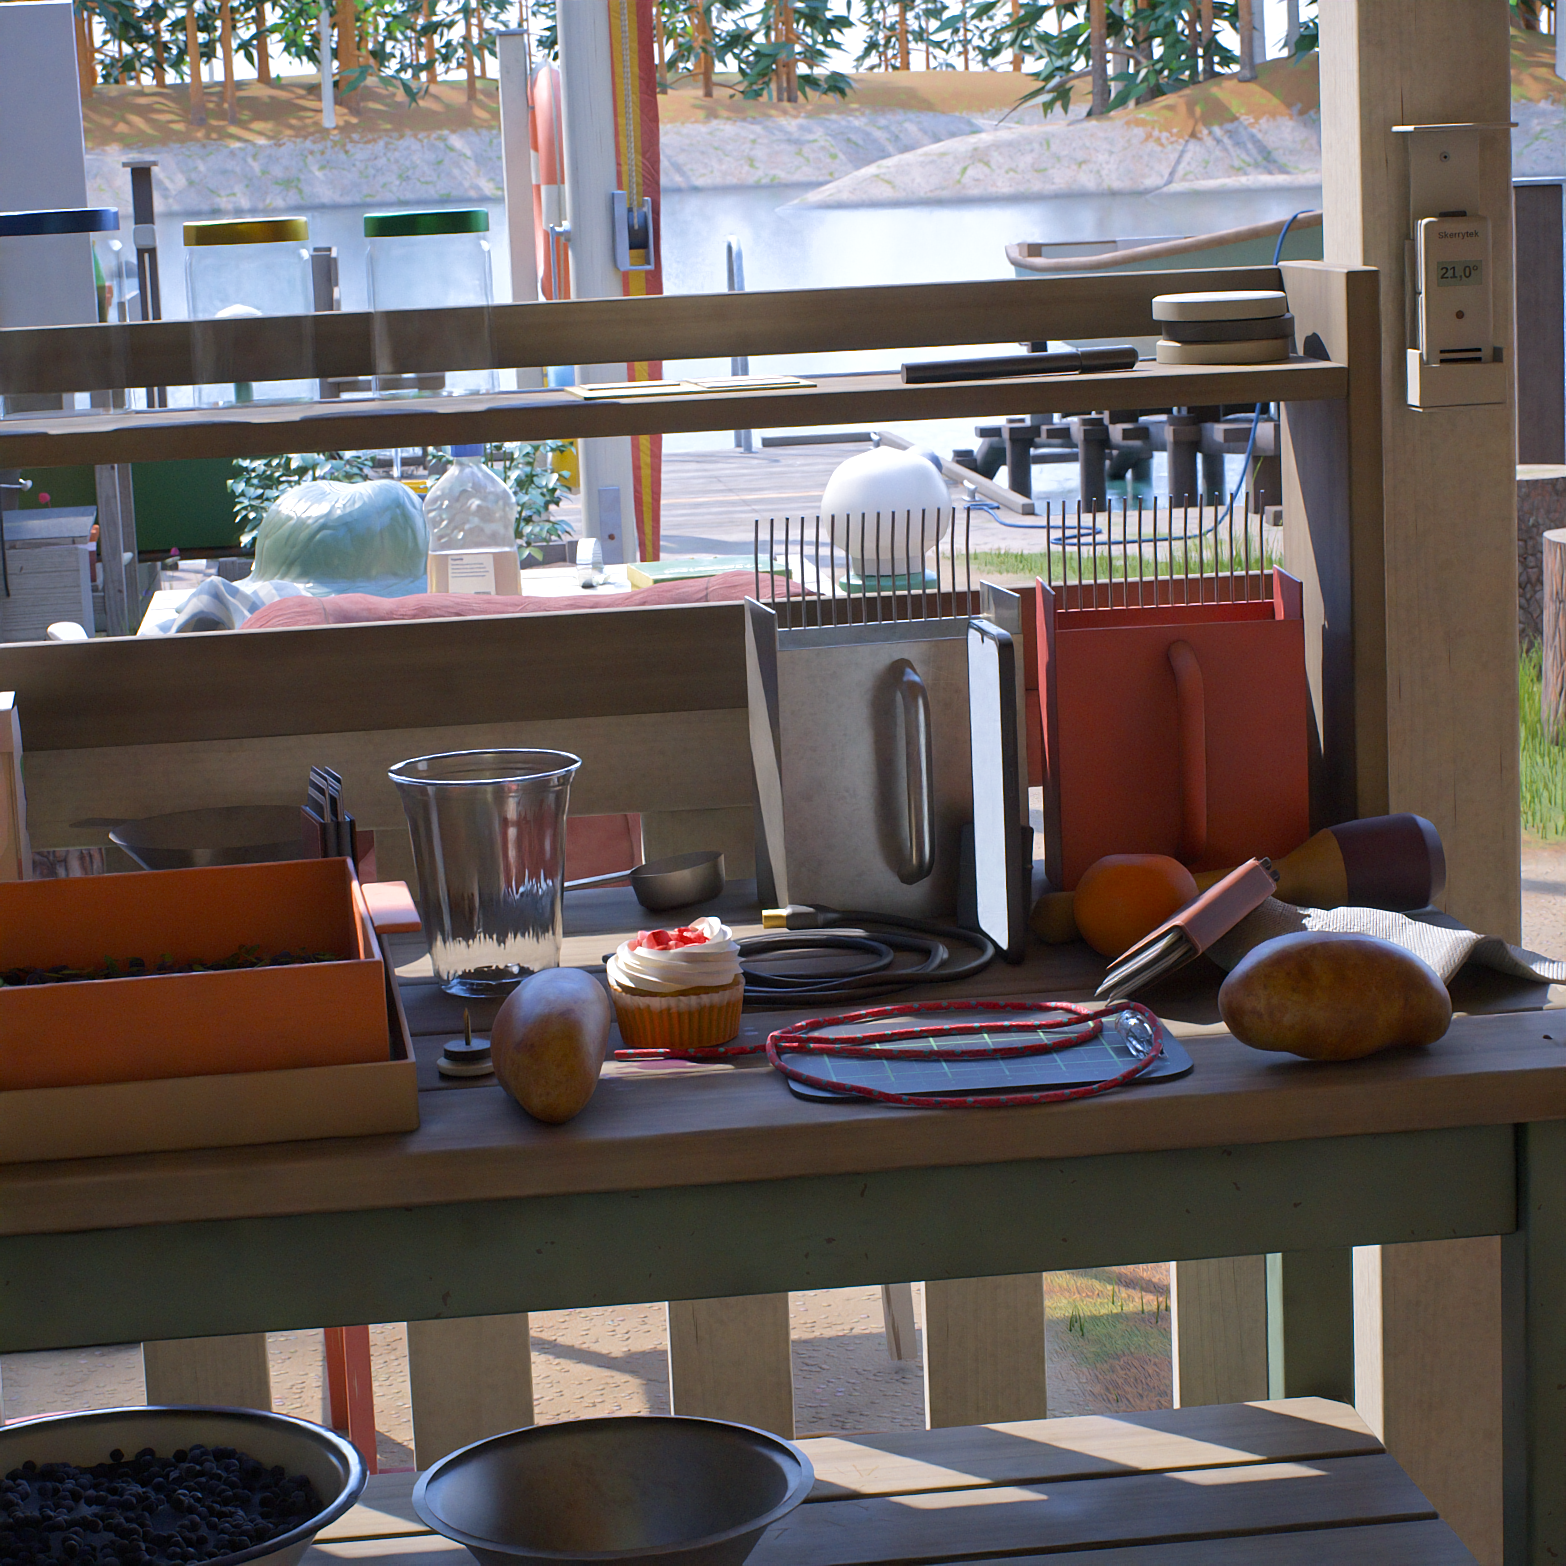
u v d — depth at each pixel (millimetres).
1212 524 10947
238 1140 1590
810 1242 1630
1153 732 1997
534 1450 1865
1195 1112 1607
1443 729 2142
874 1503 1998
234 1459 1869
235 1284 1603
